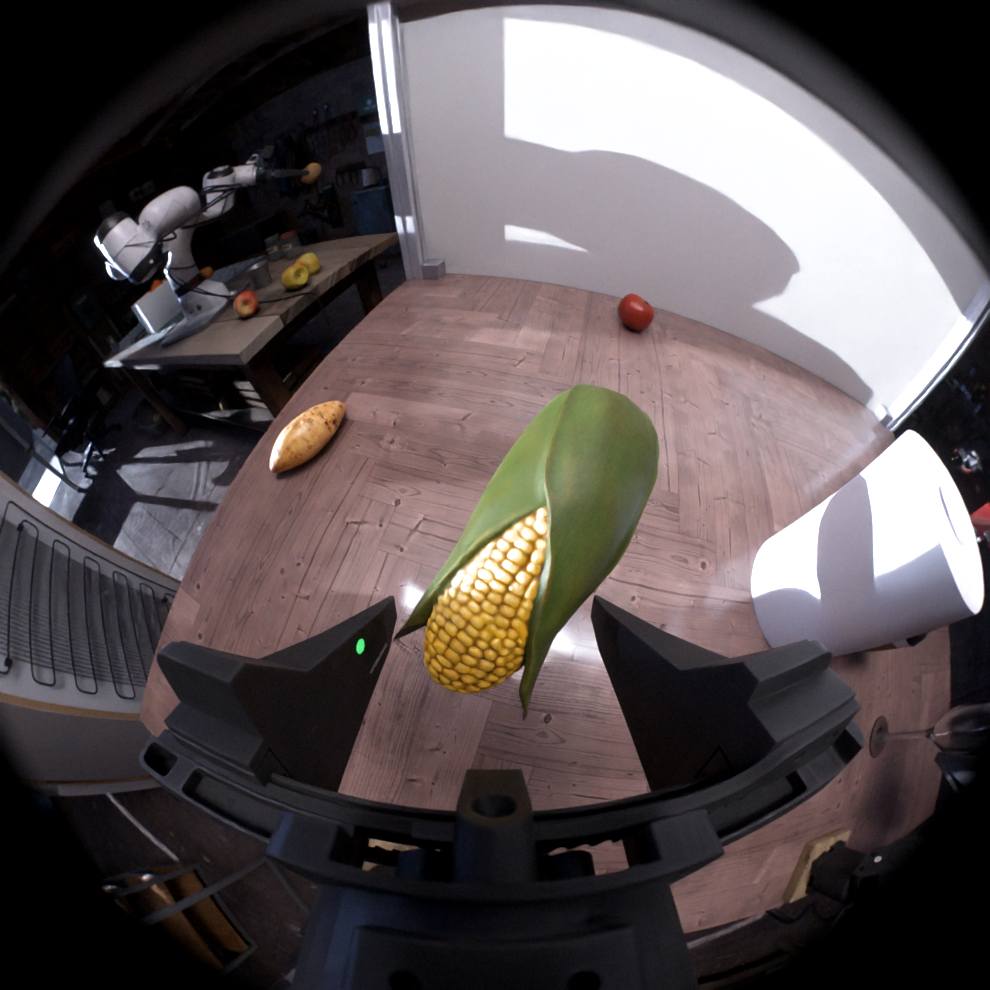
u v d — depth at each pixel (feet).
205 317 2.218
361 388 1.312
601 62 0.521
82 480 4.526
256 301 2.005
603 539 0.326
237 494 1.049
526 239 1.590
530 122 0.928
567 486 0.317
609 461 0.332
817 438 1.185
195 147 4.240
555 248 1.595
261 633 0.792
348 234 9.003
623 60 0.477
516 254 1.698
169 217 0.983
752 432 1.182
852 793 0.334
